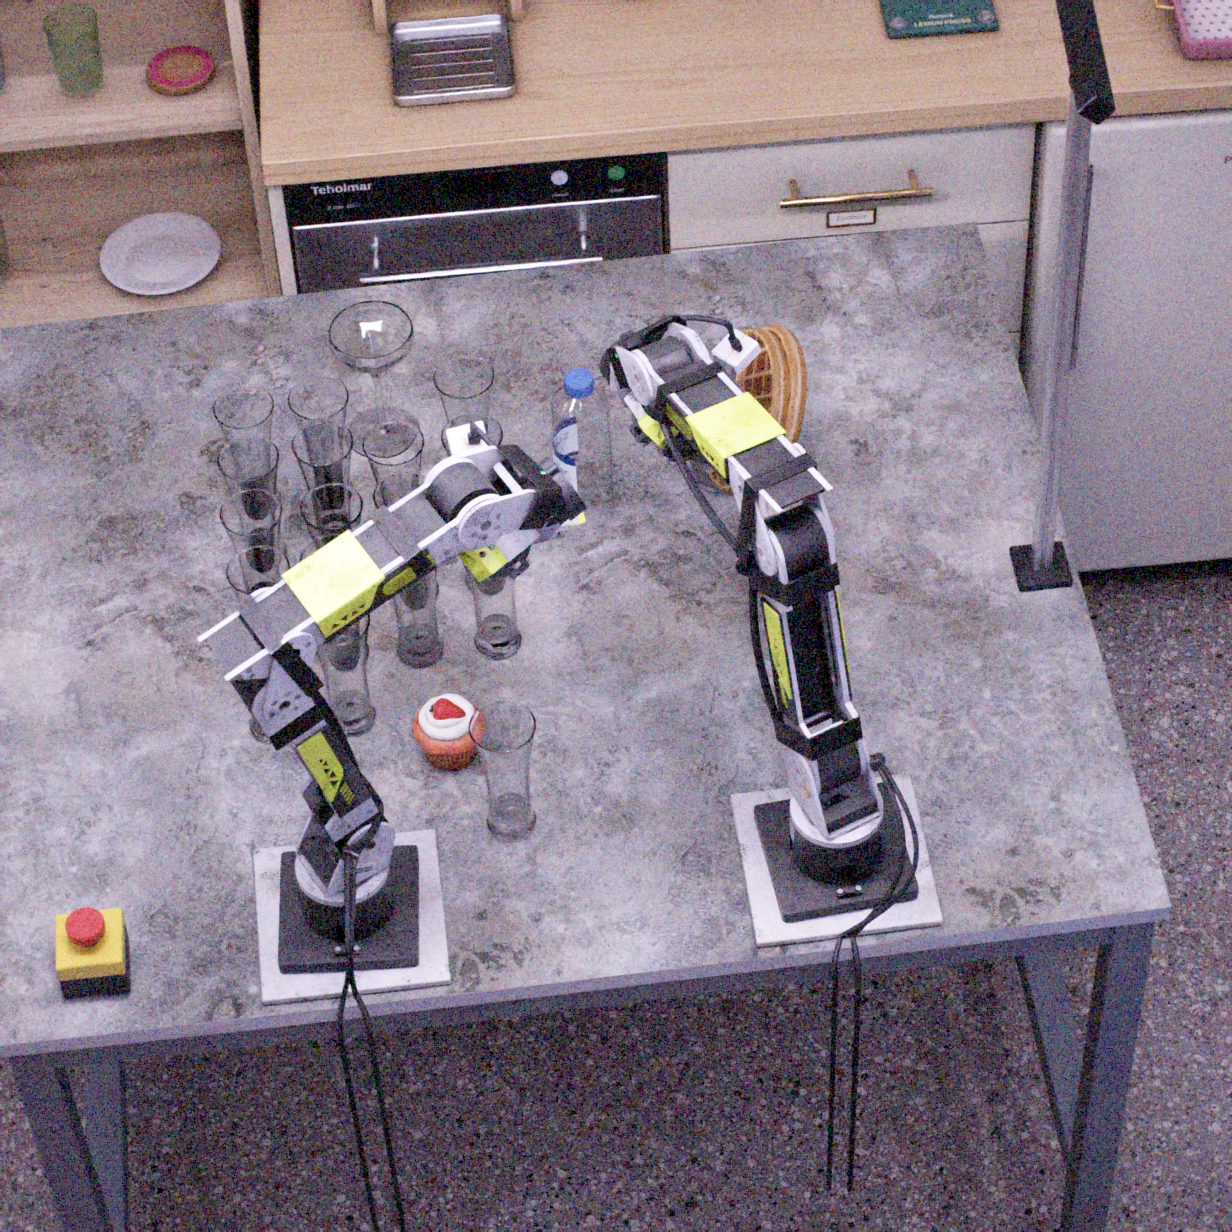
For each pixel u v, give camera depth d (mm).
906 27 3940
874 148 3952
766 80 3899
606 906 3268
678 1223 3891
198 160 4564
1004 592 3530
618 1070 4042
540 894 3281
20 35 4249
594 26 3980
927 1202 3897
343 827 3114
